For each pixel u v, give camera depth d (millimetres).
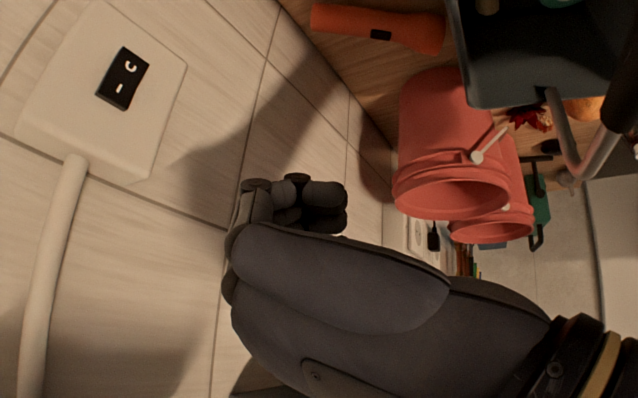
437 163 388
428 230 687
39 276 112
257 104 315
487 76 321
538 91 288
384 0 352
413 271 72
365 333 71
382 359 67
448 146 390
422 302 66
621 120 135
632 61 103
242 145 290
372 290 70
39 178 135
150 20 206
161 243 204
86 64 130
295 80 384
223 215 260
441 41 345
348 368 73
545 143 594
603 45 263
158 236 203
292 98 373
